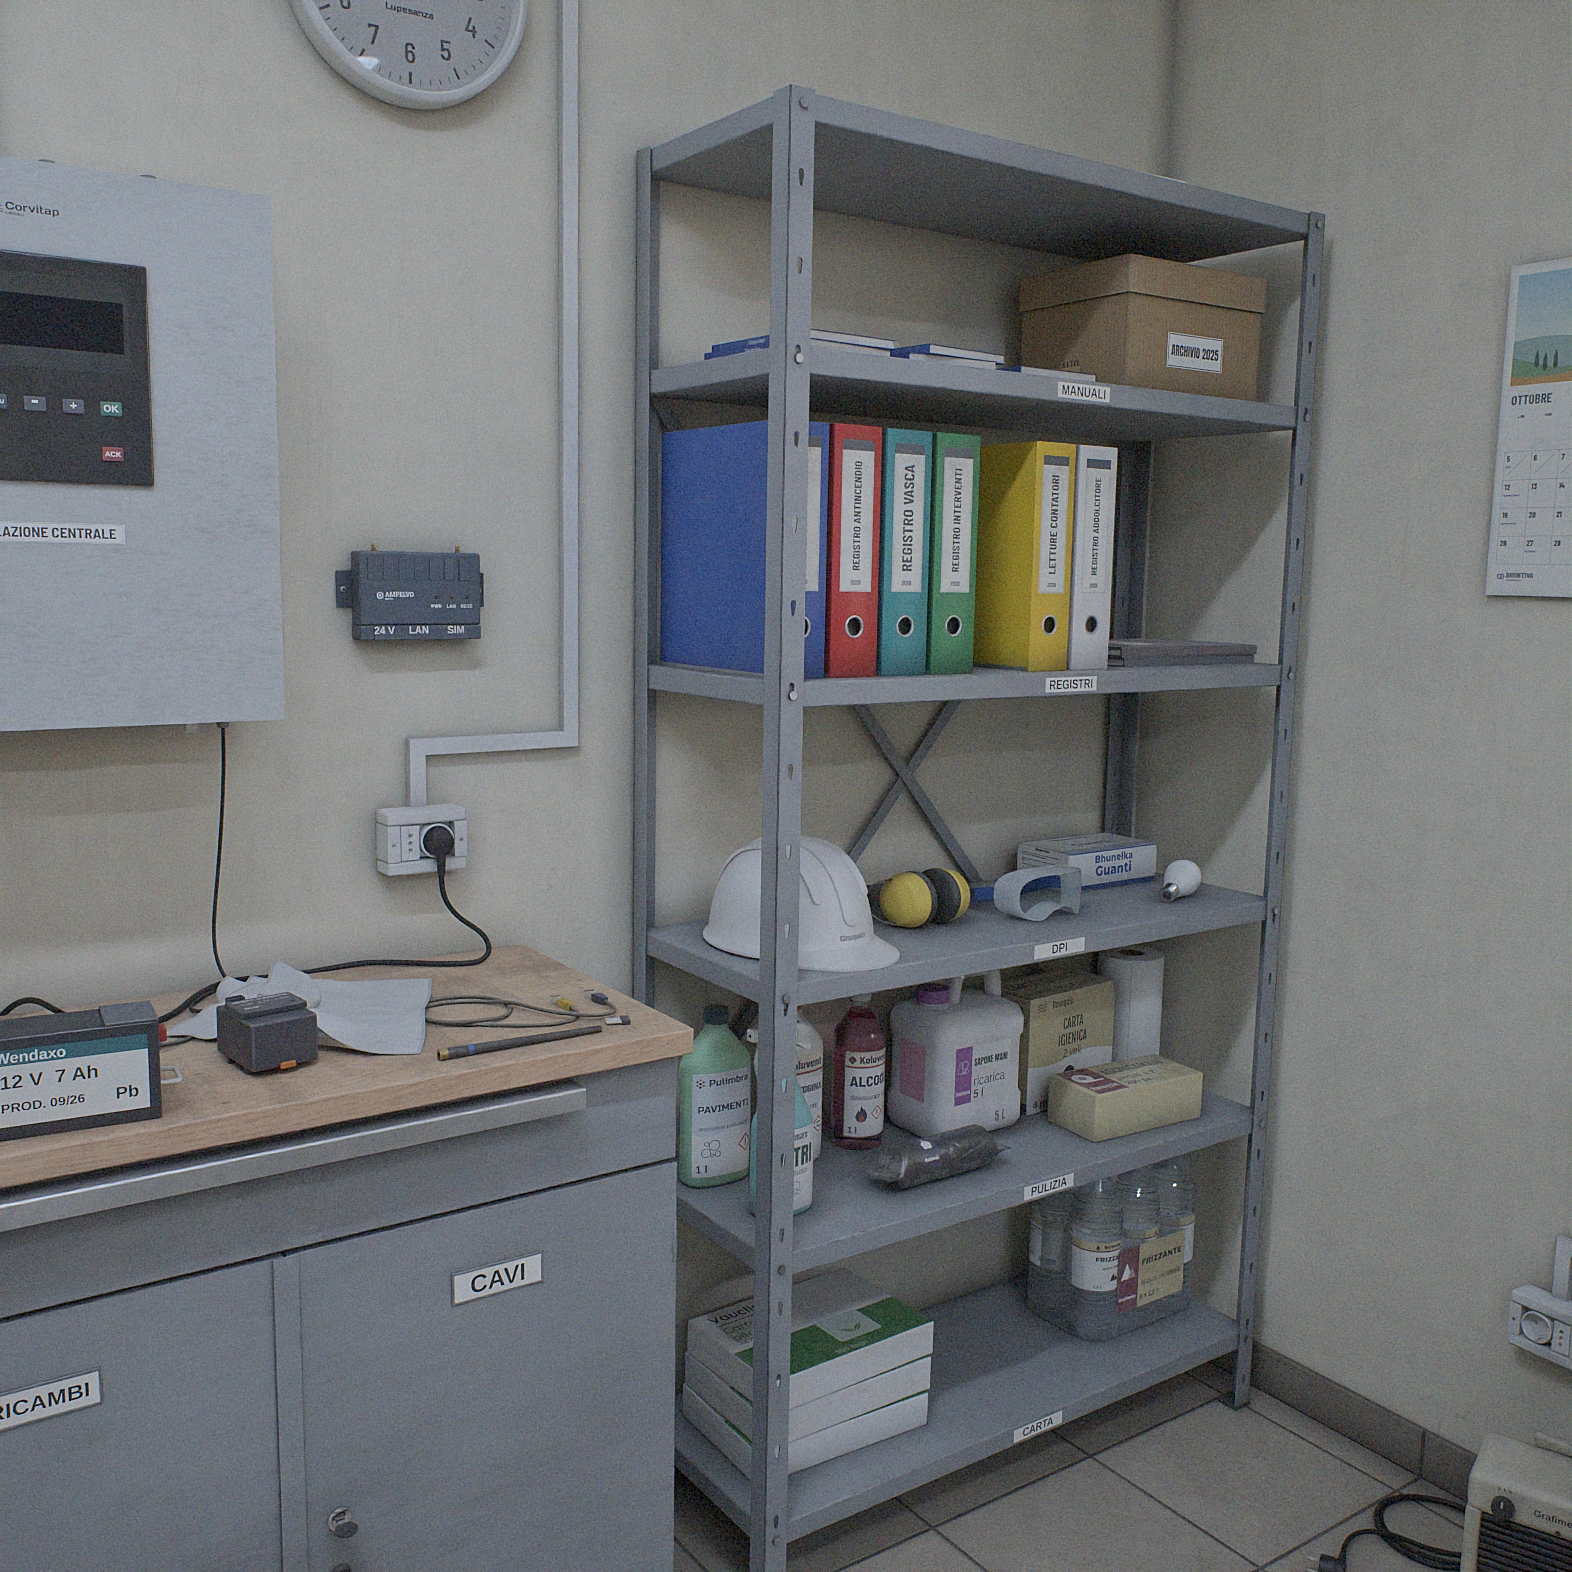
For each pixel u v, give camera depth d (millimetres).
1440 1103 2300
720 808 2242
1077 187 2035
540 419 2002
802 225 1761
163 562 1573
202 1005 1755
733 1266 2362
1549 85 2066
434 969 1929
